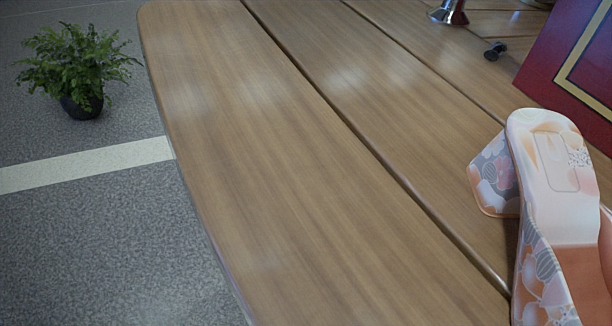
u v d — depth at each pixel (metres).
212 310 0.658
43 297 0.564
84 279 0.624
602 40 0.321
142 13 0.382
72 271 0.628
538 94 0.392
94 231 0.714
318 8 0.476
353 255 0.212
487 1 0.660
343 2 0.517
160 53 0.327
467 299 0.203
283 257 0.201
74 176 0.805
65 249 0.658
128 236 0.731
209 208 0.214
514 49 0.504
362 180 0.260
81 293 0.600
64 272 0.620
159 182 0.866
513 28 0.573
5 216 0.662
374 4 0.526
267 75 0.334
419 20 0.511
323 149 0.276
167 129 0.258
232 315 0.661
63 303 0.571
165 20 0.378
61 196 0.752
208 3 0.430
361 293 0.194
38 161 0.804
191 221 0.806
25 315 0.523
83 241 0.687
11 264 0.588
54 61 0.810
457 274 0.216
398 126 0.316
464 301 0.202
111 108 1.019
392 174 0.279
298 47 0.385
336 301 0.187
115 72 0.850
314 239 0.215
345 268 0.204
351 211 0.237
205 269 0.724
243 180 0.237
